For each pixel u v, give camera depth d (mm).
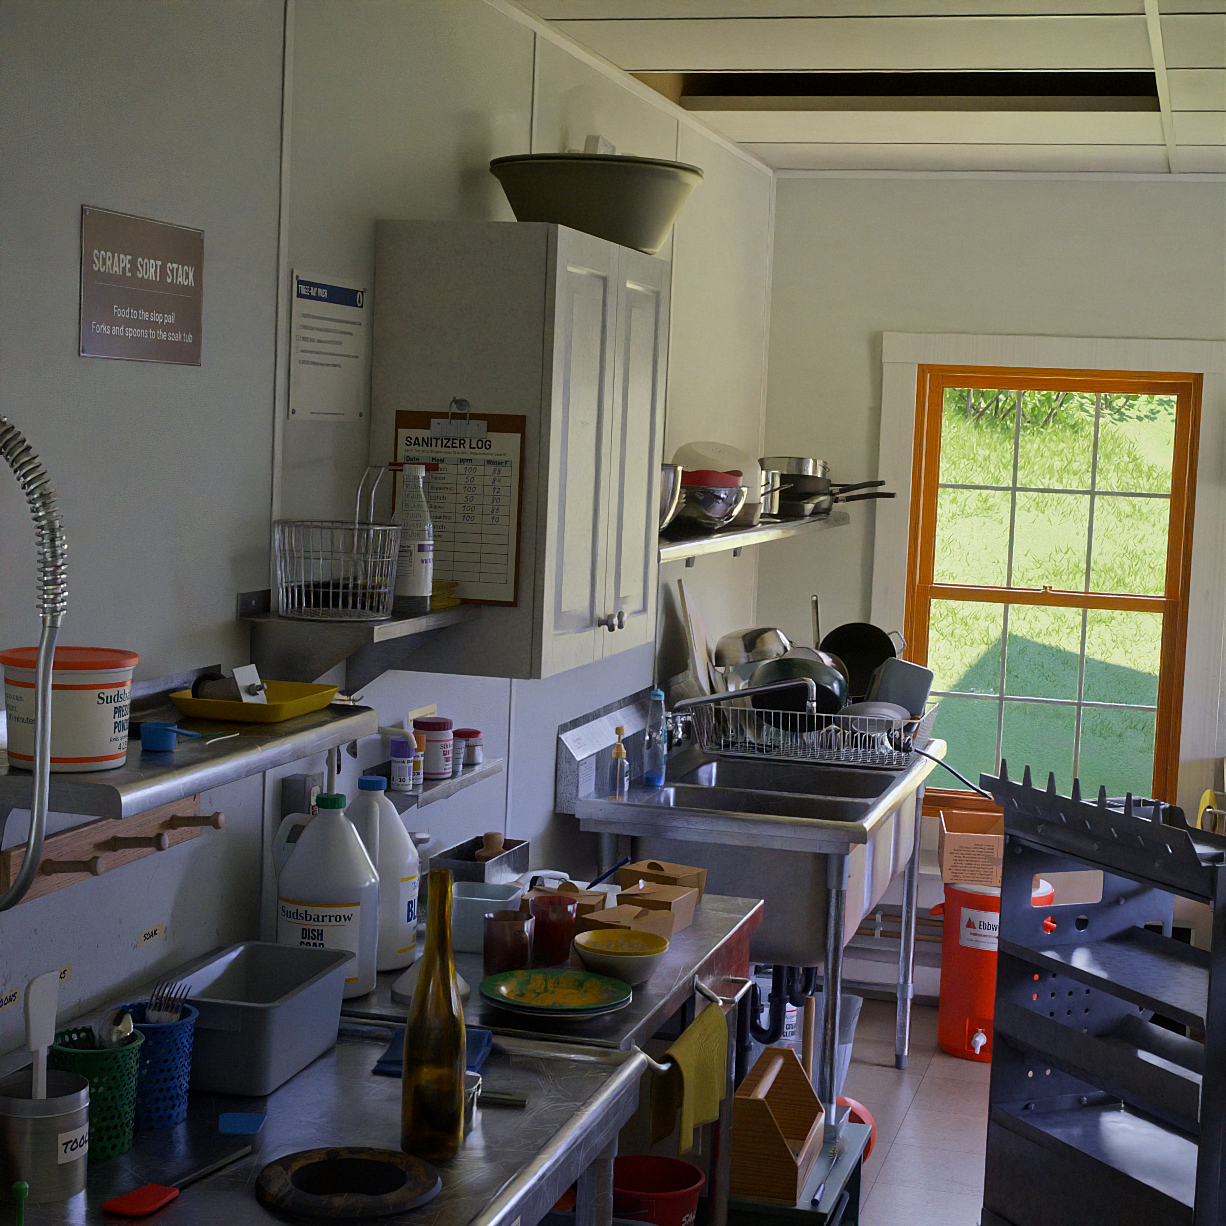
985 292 6613
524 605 3627
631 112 5149
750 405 6672
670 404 5694
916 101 5424
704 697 5516
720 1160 4059
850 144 6083
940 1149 5436
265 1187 2475
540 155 3969
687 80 5646
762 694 5714
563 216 4019
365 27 3553
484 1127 2758
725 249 6206
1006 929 4529
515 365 3601
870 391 6728
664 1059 3252
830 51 4634
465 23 4010
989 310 6613
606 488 3948
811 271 6750
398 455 3653
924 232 6649
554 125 4573
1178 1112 4002
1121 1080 4151
